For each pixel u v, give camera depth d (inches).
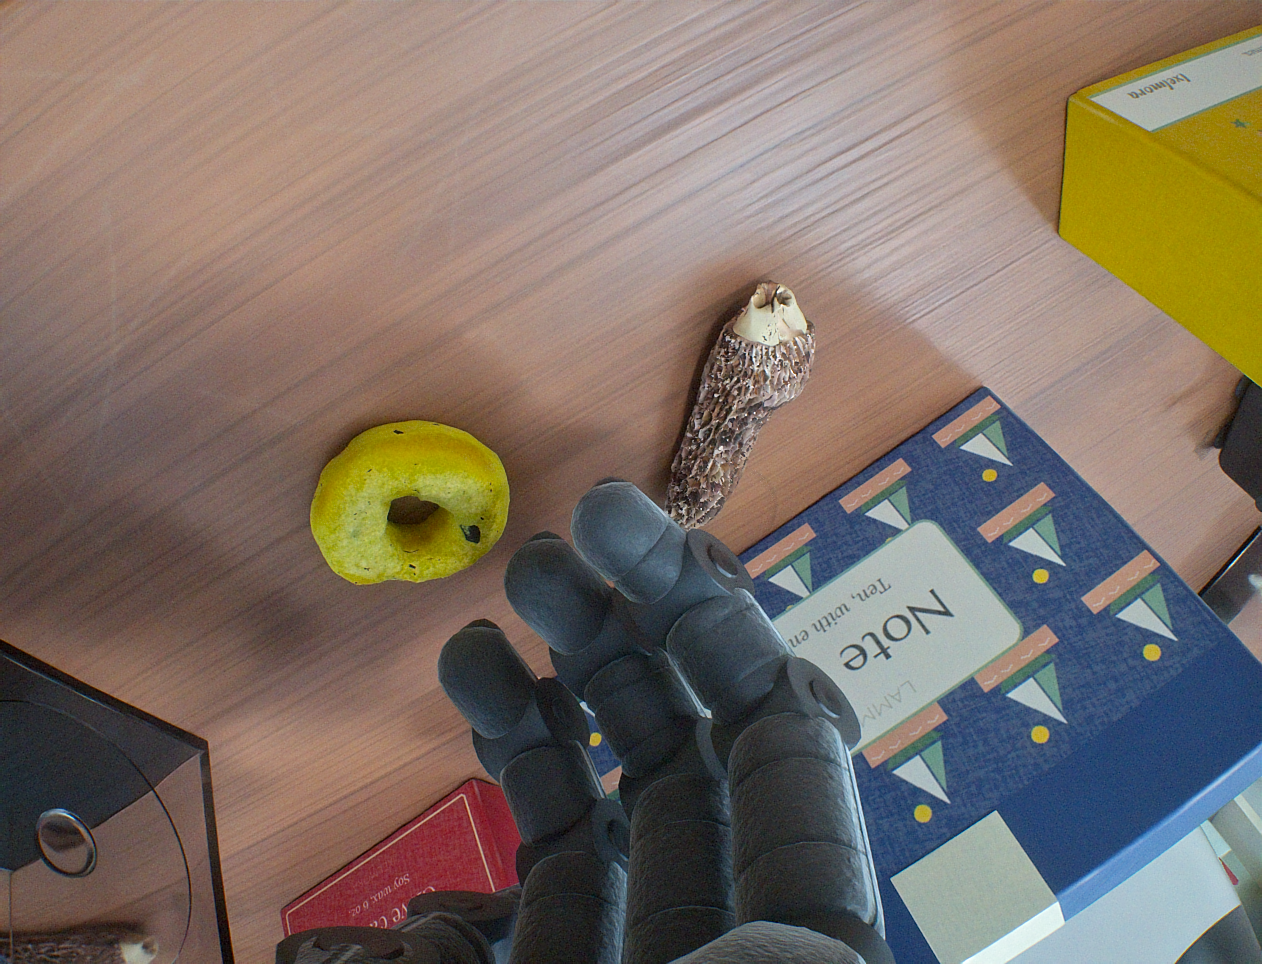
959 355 7.95
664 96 5.35
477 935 5.28
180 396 5.39
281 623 6.94
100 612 6.18
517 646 8.23
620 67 5.13
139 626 6.41
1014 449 7.79
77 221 4.47
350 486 5.83
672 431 7.20
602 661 6.09
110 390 5.17
